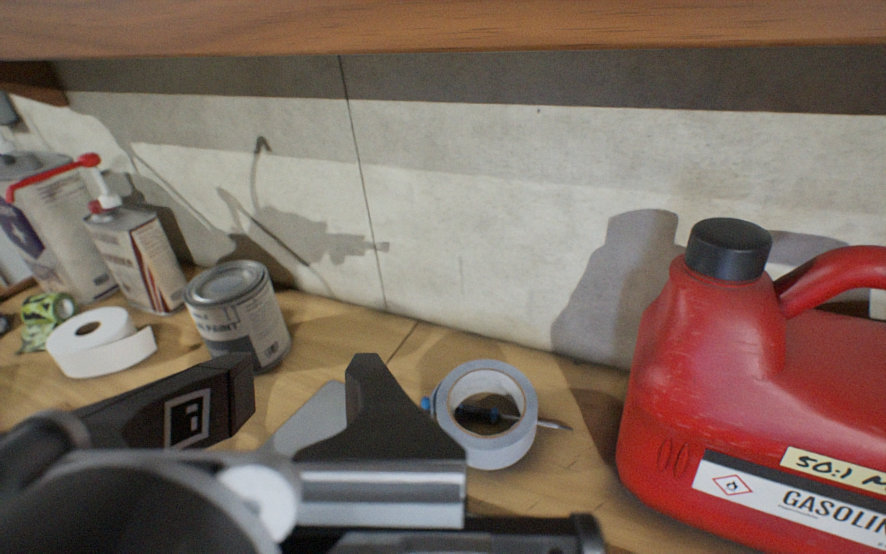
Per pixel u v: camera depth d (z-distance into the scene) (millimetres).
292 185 686
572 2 226
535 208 533
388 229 649
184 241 897
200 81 657
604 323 575
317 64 558
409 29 268
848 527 351
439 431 123
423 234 626
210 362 176
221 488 84
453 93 503
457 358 641
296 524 99
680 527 431
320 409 582
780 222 431
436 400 512
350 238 692
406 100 532
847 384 338
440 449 114
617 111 442
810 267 334
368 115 565
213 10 320
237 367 174
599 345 596
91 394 644
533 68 454
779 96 382
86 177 930
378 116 560
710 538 421
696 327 351
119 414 133
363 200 641
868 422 317
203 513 77
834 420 321
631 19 219
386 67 521
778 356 338
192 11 328
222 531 77
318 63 557
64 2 380
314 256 751
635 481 436
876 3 182
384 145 578
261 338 629
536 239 554
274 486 85
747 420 340
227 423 169
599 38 229
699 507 403
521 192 530
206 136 712
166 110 720
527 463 499
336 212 676
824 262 327
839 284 321
